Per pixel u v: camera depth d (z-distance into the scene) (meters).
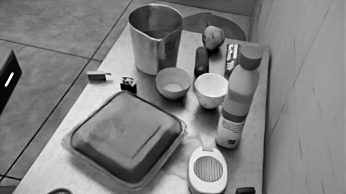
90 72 0.878
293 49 0.723
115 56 0.970
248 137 0.772
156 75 0.918
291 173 0.529
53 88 2.054
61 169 0.684
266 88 0.902
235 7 2.804
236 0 2.757
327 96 0.436
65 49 2.349
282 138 0.642
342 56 0.415
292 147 0.555
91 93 0.851
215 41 0.976
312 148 0.451
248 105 0.650
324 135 0.416
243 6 2.779
